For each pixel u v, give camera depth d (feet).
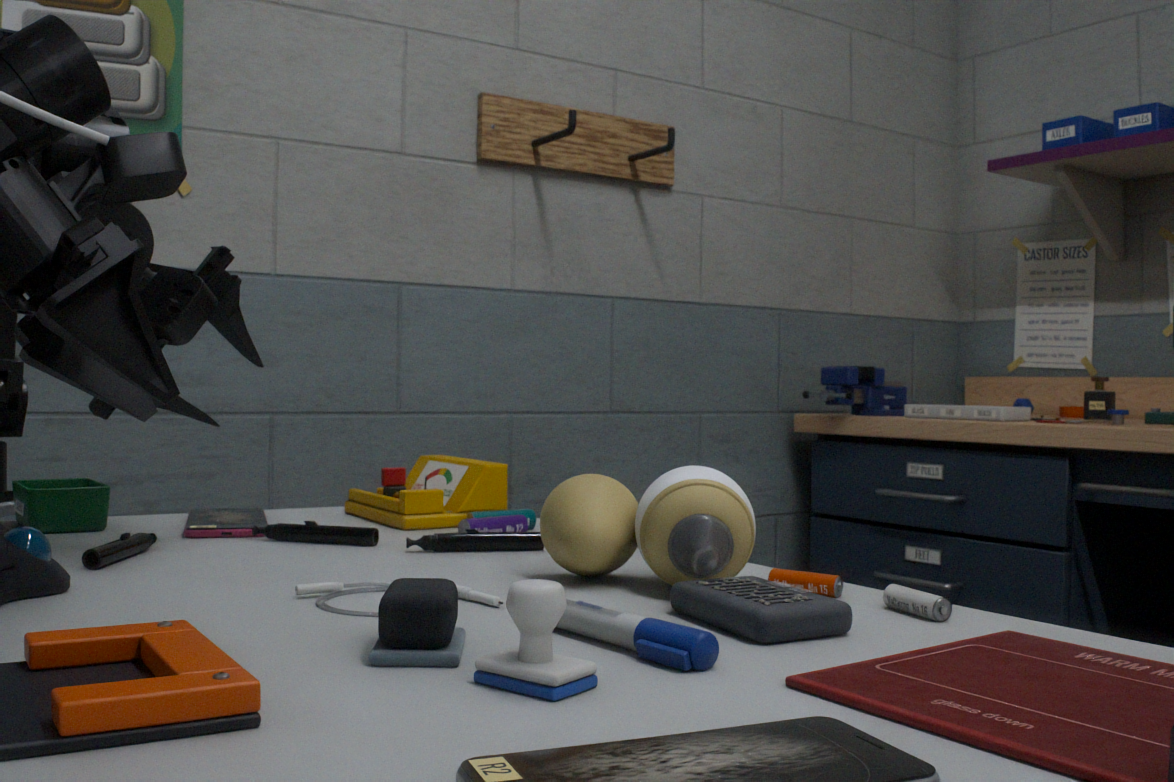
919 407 6.837
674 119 7.222
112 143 1.932
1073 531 5.926
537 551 2.876
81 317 1.800
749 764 1.171
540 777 1.127
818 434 7.619
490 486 3.382
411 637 1.678
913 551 6.796
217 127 5.572
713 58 7.405
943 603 2.030
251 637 1.840
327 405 5.928
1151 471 5.537
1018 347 8.379
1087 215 7.385
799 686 1.560
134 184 1.984
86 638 1.542
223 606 2.089
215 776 1.177
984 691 1.494
